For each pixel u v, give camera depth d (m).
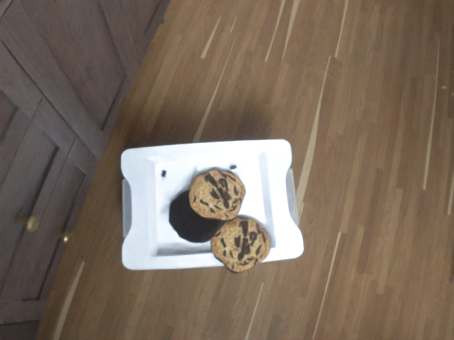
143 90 1.226
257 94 1.237
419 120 1.236
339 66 1.282
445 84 1.284
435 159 1.196
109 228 1.091
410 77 1.284
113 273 1.054
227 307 1.041
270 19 1.328
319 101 1.239
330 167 1.173
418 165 1.188
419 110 1.247
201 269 1.069
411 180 1.172
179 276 1.060
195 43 1.285
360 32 1.330
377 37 1.327
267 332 1.024
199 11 1.326
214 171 1.010
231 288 1.057
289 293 1.058
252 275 1.069
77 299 1.028
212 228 0.951
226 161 1.033
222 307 1.040
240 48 1.286
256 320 1.033
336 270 1.082
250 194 1.009
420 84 1.278
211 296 1.048
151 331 1.012
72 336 0.997
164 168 1.021
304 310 1.045
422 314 1.050
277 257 0.942
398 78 1.280
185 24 1.307
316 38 1.312
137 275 1.056
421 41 1.334
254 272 1.072
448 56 1.321
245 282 1.063
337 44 1.309
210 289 1.053
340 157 1.184
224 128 1.197
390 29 1.342
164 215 0.984
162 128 1.189
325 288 1.066
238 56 1.276
